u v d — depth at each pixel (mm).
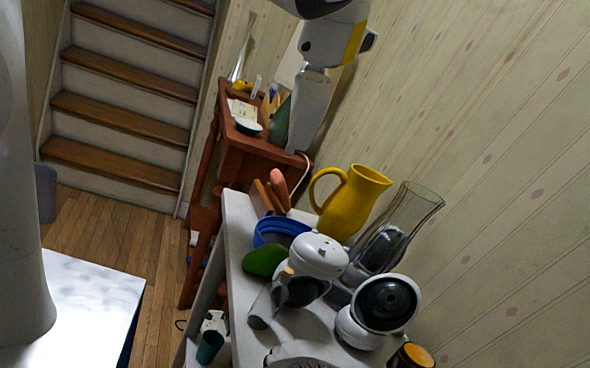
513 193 488
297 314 558
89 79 2117
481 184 540
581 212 406
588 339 377
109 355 532
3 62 225
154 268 1866
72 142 2155
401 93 778
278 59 1636
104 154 2168
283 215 710
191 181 2105
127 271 1787
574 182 419
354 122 955
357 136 926
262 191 749
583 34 440
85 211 2042
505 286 474
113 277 653
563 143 439
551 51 475
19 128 287
